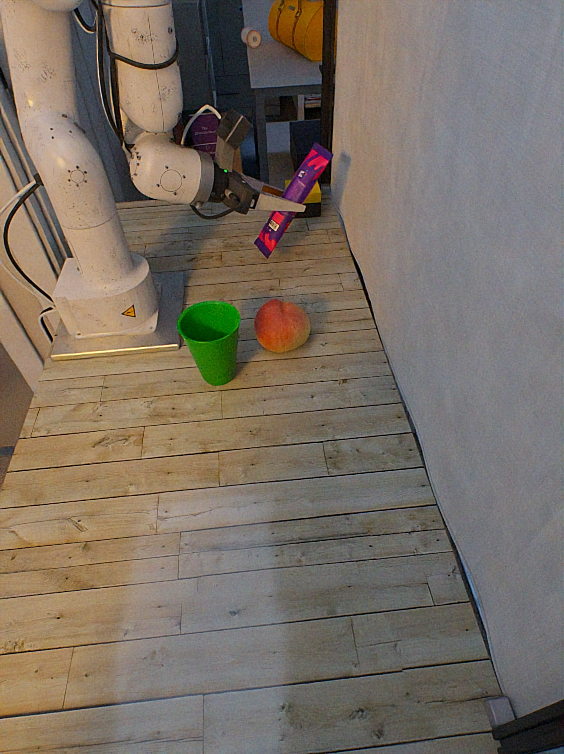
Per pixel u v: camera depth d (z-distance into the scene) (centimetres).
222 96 346.8
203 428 63.6
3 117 84.2
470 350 43.0
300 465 59.1
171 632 46.7
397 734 40.7
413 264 56.1
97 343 74.0
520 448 36.4
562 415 31.0
